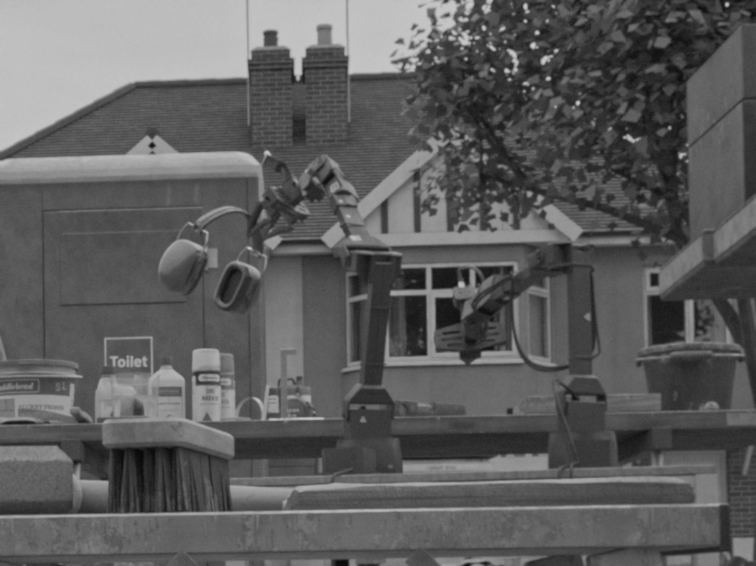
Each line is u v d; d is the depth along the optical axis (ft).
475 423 12.907
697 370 14.218
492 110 61.166
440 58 60.851
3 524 4.586
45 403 14.655
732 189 6.166
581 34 53.879
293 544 4.529
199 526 4.548
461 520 4.499
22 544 4.581
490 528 4.493
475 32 61.518
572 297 12.024
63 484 4.799
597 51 53.653
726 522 4.445
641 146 51.366
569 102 53.437
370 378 12.301
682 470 11.130
